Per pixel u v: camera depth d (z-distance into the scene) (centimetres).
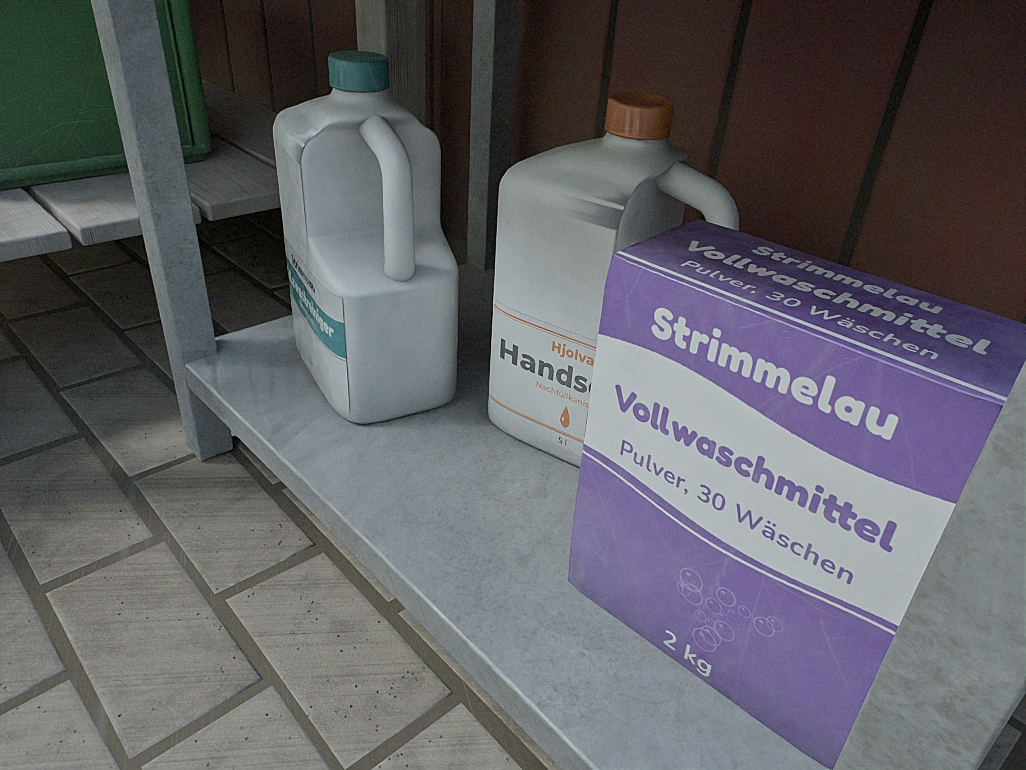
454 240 111.9
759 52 70.3
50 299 110.8
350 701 60.3
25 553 71.2
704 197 55.0
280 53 131.8
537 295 60.7
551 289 59.7
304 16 122.8
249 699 60.1
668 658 50.6
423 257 66.6
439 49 101.9
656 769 44.2
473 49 87.6
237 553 72.4
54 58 87.5
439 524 59.7
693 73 75.8
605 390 45.9
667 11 75.7
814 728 44.3
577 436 64.5
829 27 65.3
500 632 51.4
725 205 54.7
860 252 69.4
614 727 46.2
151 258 72.4
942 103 61.0
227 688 60.5
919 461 34.4
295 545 73.6
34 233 80.5
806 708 44.1
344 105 61.7
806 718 44.4
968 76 59.2
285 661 63.0
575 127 89.0
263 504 78.1
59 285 114.5
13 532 73.3
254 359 78.0
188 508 77.1
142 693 59.9
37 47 86.1
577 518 52.0
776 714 45.9
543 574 56.0
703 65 74.7
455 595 53.9
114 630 64.6
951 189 62.5
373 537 58.1
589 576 53.3
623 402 45.3
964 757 25.9
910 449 34.5
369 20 91.0
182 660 62.5
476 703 60.9
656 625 50.3
